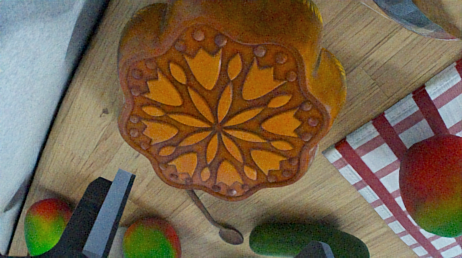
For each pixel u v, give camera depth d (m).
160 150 0.209
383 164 0.262
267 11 0.159
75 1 0.163
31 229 0.308
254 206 0.322
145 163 0.300
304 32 0.157
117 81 0.243
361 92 0.224
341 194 0.297
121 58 0.171
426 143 0.217
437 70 0.204
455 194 0.183
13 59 0.138
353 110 0.235
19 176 0.299
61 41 0.185
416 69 0.206
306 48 0.156
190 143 0.200
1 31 0.113
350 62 0.210
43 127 0.278
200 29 0.153
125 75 0.174
